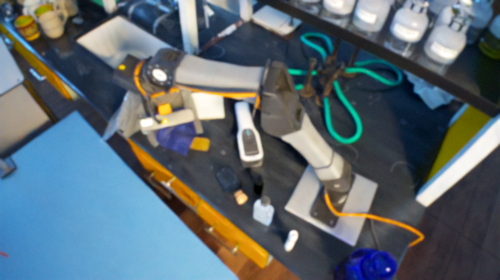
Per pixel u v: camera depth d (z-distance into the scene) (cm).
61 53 117.5
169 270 73.9
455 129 89.3
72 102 208.2
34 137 118.5
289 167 88.5
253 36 124.5
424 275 144.7
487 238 155.2
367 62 111.0
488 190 173.0
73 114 102.5
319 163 66.1
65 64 113.5
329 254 74.1
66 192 85.4
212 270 74.2
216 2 171.6
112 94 104.2
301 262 72.9
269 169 87.9
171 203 166.0
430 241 155.1
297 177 86.6
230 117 99.1
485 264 146.8
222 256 150.1
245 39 123.3
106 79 108.6
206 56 116.6
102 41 136.6
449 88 59.8
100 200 84.3
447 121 100.1
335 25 68.1
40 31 126.9
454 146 79.2
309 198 81.8
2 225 78.4
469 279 142.6
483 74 64.7
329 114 95.9
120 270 73.4
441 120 100.3
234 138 94.2
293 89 57.3
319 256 73.8
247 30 126.9
